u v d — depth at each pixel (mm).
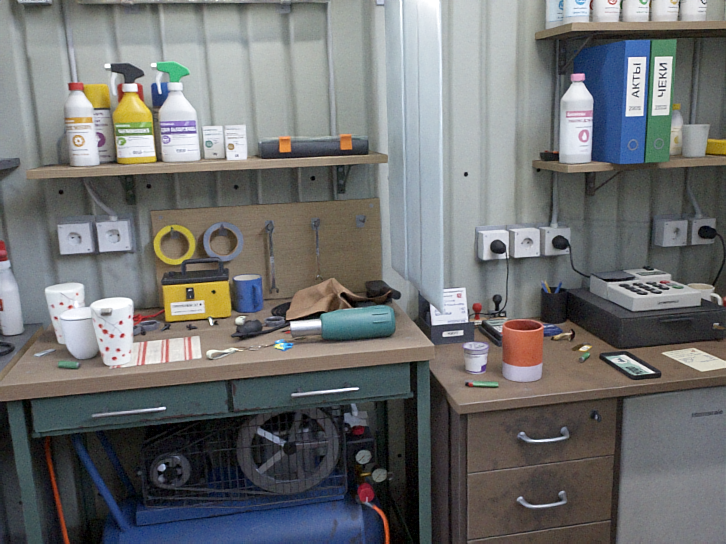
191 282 1844
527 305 2250
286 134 2001
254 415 1779
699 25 1903
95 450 2088
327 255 2075
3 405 1677
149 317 1924
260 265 2044
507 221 2178
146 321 1836
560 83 2122
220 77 1934
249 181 2011
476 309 2165
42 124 1875
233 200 2010
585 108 1908
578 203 2208
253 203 2033
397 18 1988
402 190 2095
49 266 1965
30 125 1881
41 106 1865
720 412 1814
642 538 1853
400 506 2318
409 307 2187
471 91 2072
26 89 1861
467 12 2021
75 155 1725
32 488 1547
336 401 1642
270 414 1772
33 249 1937
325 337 1650
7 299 1844
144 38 1877
